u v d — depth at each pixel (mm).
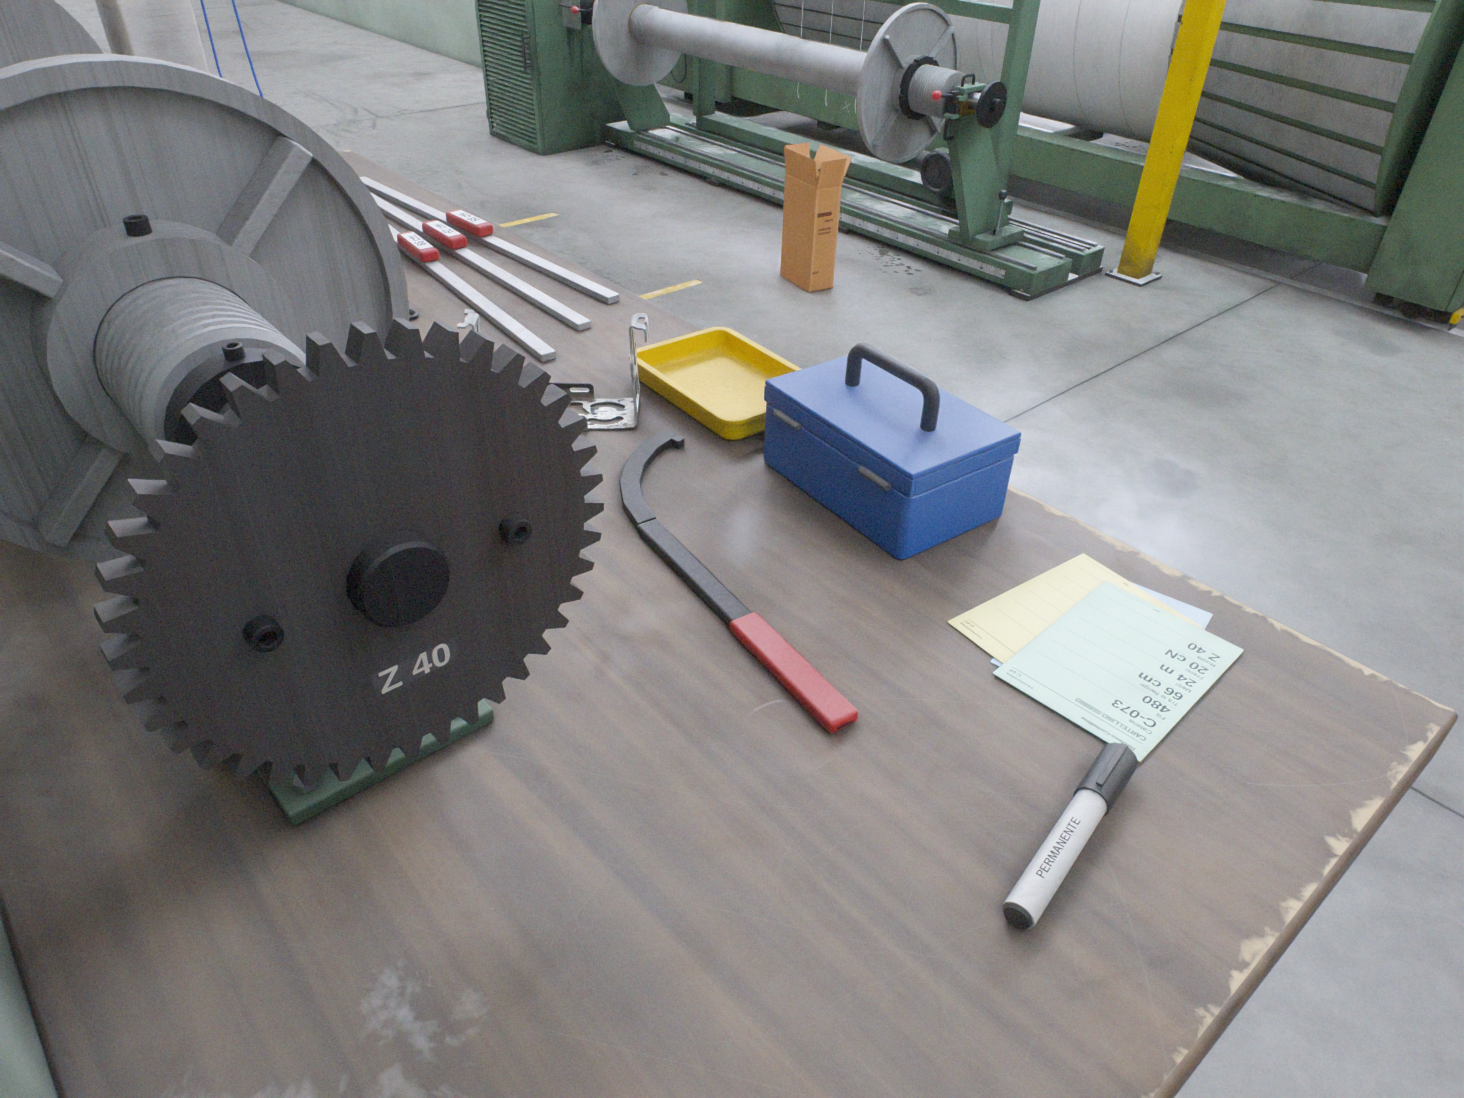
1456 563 2280
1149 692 614
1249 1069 1330
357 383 363
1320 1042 1362
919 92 3301
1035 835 528
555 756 564
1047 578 707
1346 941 1488
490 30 4771
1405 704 615
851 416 741
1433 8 2905
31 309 545
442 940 470
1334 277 3758
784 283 3570
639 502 761
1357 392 2976
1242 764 572
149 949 462
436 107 5586
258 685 394
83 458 585
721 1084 419
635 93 4724
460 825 524
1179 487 2516
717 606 664
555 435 436
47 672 608
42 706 585
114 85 516
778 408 784
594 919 481
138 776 545
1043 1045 436
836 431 733
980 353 3133
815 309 3385
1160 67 3674
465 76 6269
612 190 4416
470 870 501
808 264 3454
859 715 596
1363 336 3315
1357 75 3109
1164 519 2397
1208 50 3239
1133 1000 454
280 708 406
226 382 339
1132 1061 432
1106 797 527
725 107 5761
